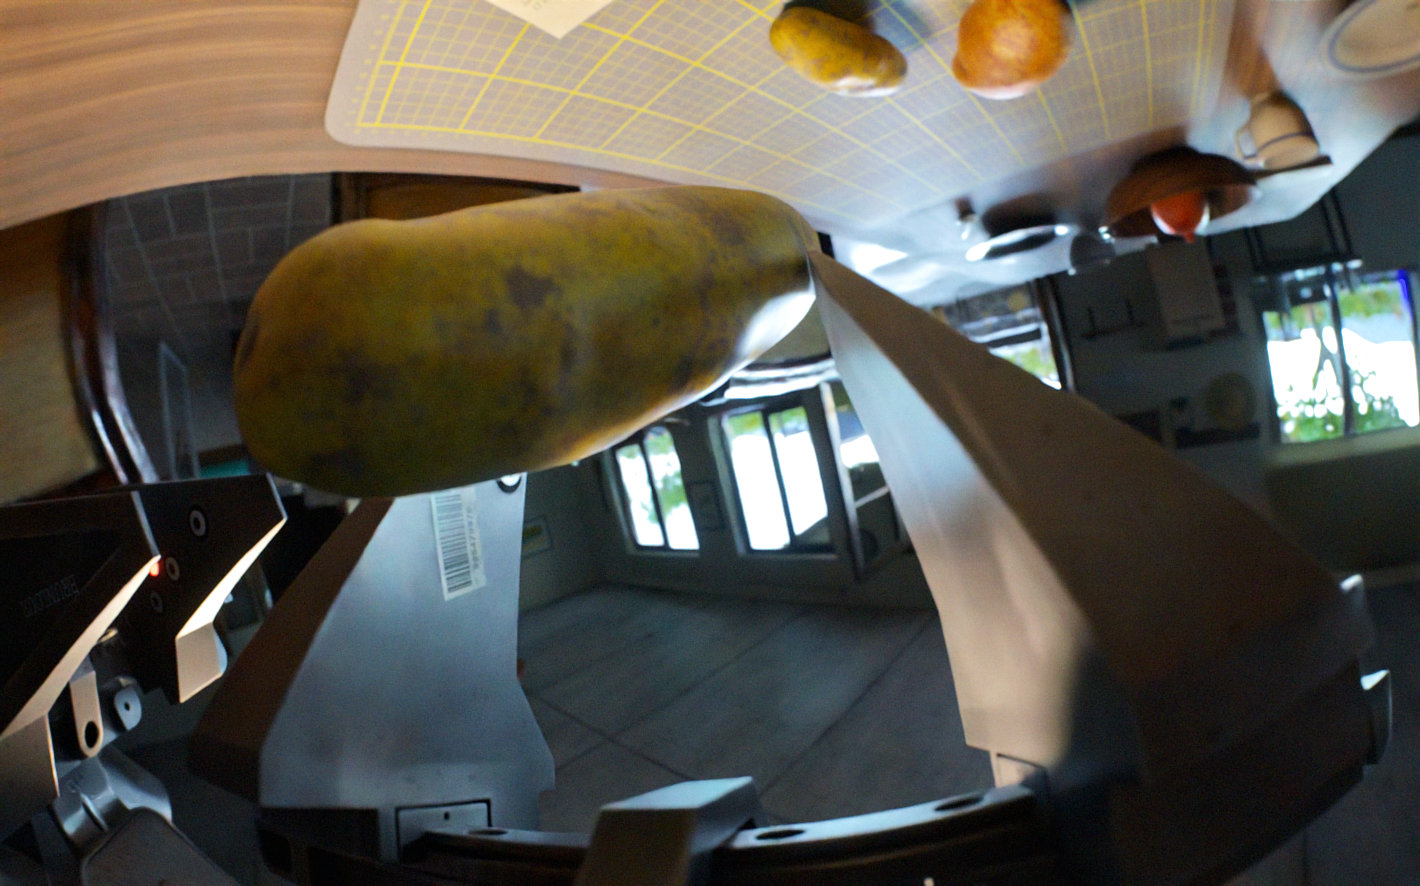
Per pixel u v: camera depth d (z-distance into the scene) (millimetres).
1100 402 2816
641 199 62
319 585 54
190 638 87
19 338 180
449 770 63
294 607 53
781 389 1064
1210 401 2279
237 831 2017
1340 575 1640
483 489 81
